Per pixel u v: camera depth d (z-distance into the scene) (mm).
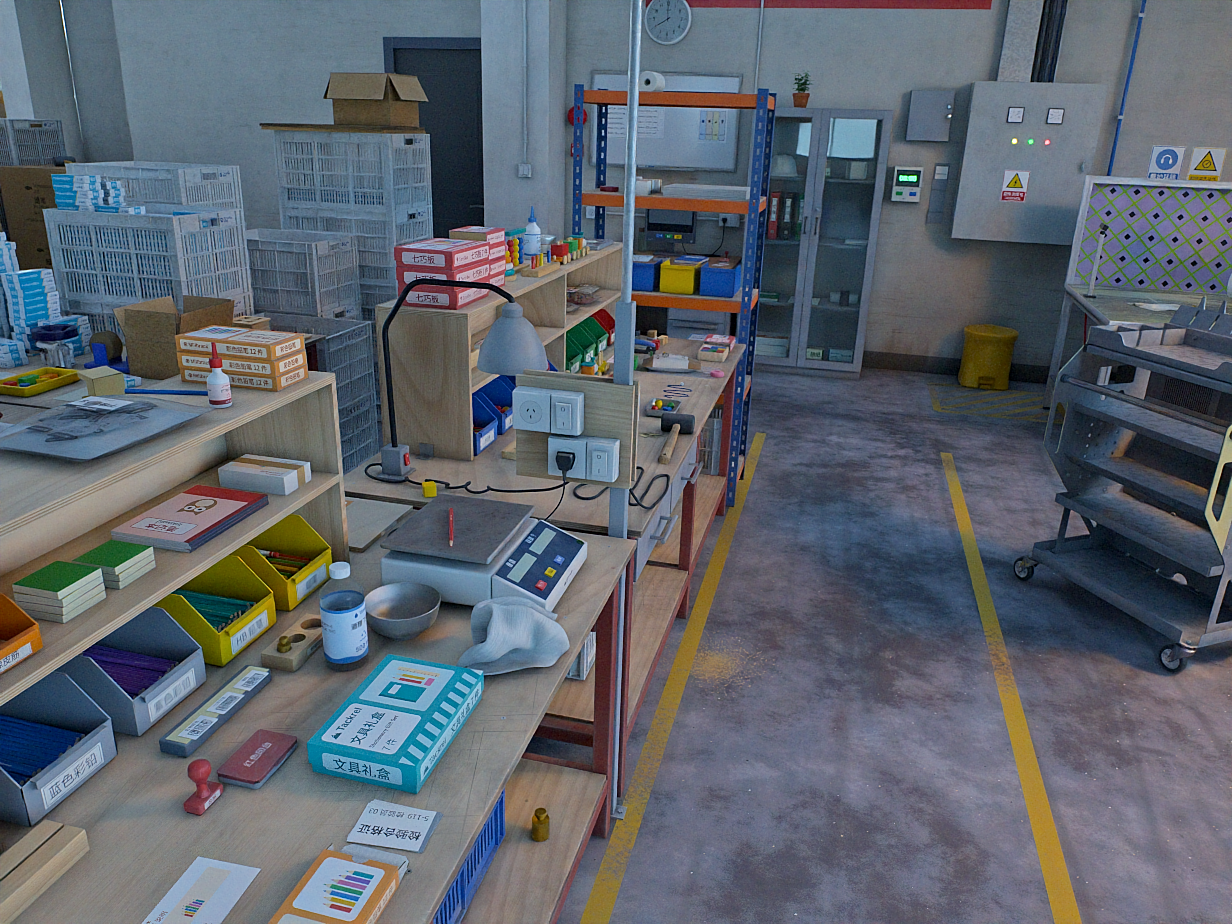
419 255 2290
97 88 8167
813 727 2646
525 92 6328
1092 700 2816
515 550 1737
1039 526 4081
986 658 3027
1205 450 2824
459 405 2377
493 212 6692
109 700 1294
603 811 2177
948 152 6166
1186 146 5806
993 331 6185
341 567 1445
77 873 1070
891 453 4959
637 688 2473
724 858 2157
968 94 6022
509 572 1665
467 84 6842
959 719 2703
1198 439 3009
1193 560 2901
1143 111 5804
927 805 2349
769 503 4235
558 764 2186
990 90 5808
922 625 3219
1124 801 2385
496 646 1447
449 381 2361
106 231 3483
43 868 1038
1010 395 6167
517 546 1757
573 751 2510
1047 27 5752
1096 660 3035
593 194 3871
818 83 6228
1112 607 3387
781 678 2879
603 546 1957
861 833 2248
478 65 6775
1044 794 2401
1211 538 3136
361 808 1189
